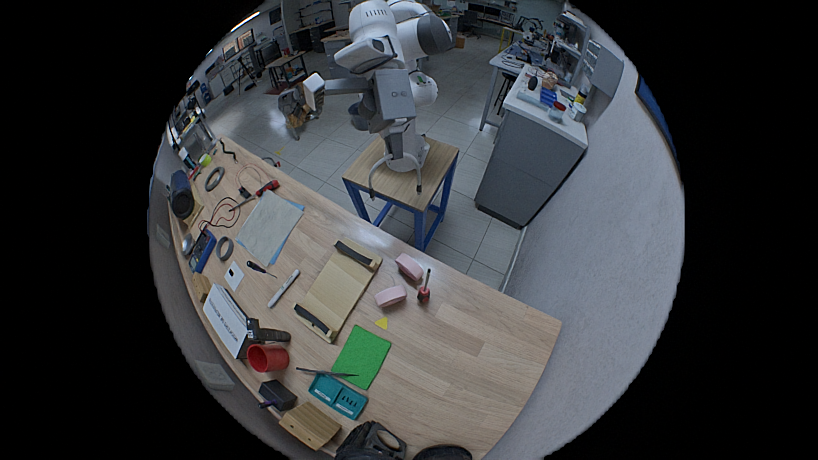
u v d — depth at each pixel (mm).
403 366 404
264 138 2109
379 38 247
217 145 823
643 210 282
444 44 314
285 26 3065
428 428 323
